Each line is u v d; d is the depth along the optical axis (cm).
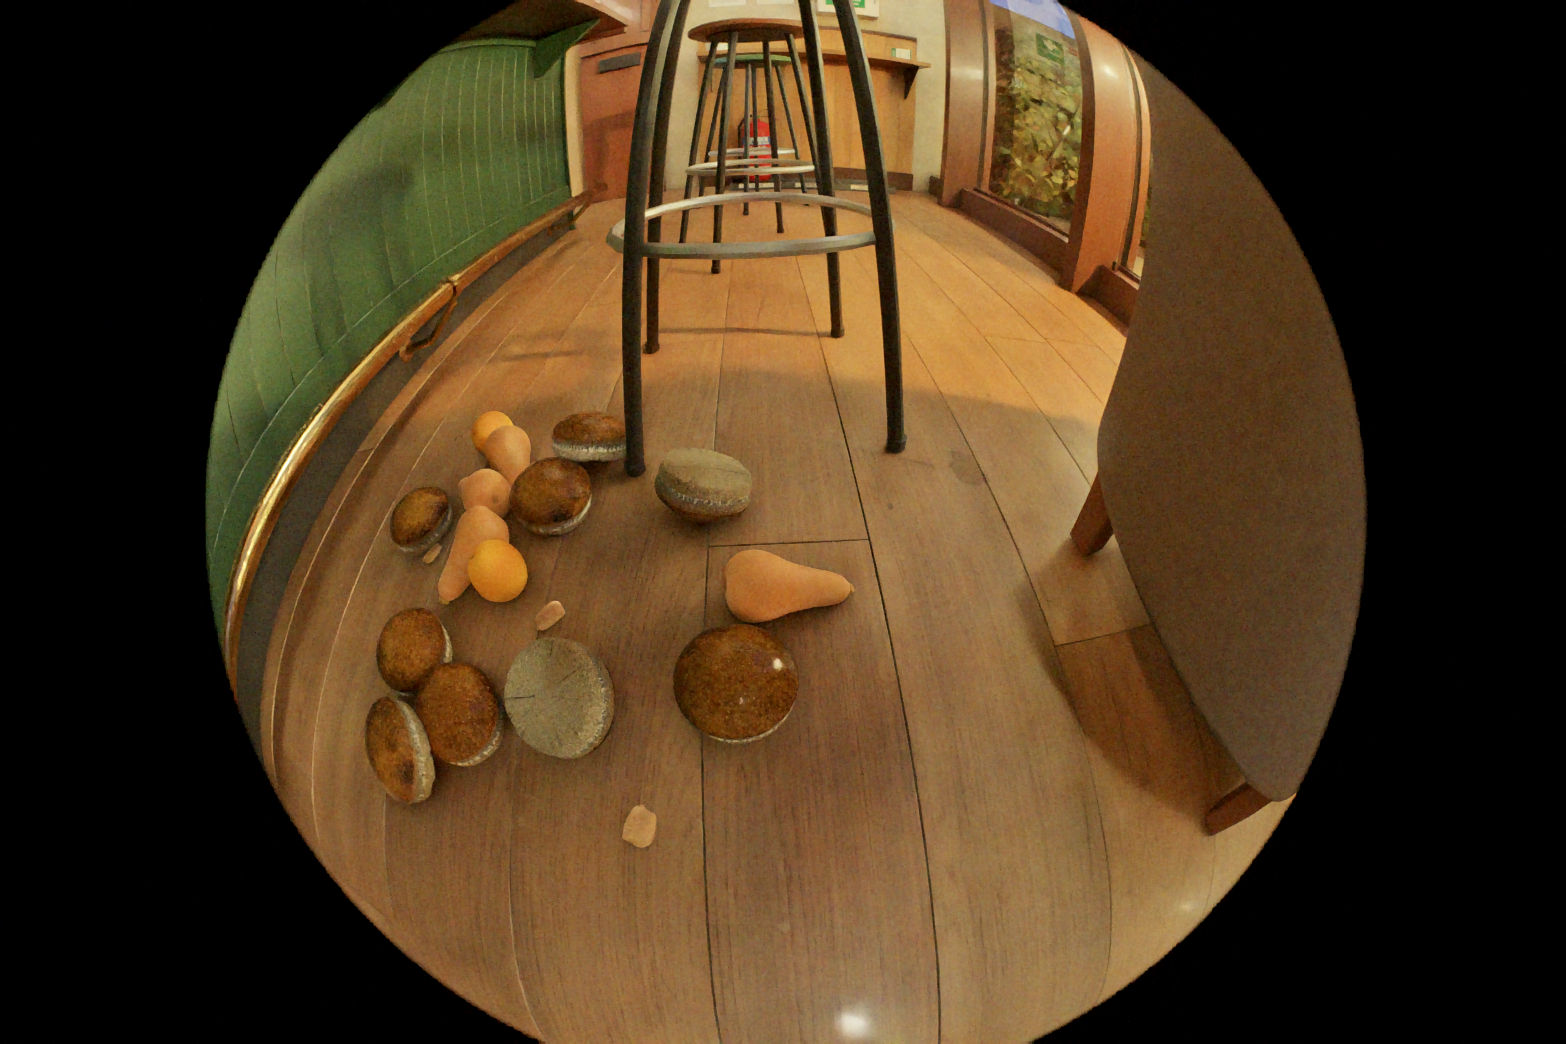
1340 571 8.8
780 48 152.9
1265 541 15.8
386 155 45.7
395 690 34.7
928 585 49.0
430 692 32.8
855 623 46.1
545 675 34.7
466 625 44.1
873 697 40.8
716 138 214.1
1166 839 26.0
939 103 195.7
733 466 54.0
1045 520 55.3
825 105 50.3
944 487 59.1
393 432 70.5
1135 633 43.4
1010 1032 13.6
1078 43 53.4
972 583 49.1
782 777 35.8
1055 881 26.6
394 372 78.3
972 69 142.7
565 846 29.9
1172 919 17.1
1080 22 38.0
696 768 36.1
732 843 31.7
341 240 45.2
